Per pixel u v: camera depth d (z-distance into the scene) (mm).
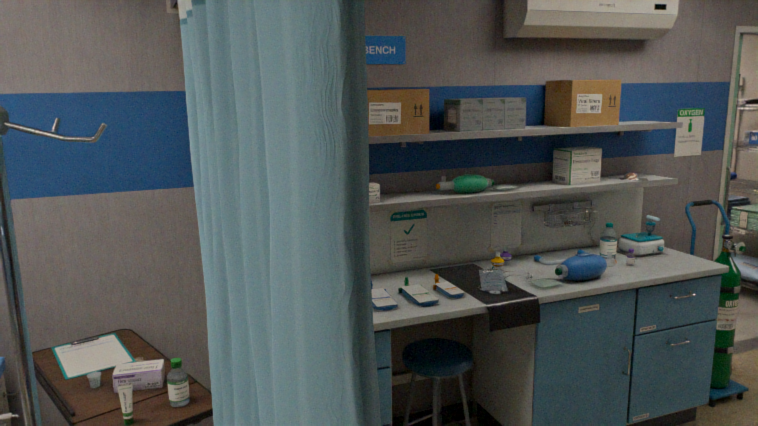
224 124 854
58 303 2563
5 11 2306
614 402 3019
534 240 3378
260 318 757
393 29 2868
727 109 3719
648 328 3008
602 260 2915
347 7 544
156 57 2523
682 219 3759
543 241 3401
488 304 2616
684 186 3714
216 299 1068
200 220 1331
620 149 3484
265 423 799
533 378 2828
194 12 972
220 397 1400
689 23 3495
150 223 2636
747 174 5569
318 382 607
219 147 870
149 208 2623
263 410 798
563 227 3433
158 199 2630
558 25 2978
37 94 2394
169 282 2712
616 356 2966
